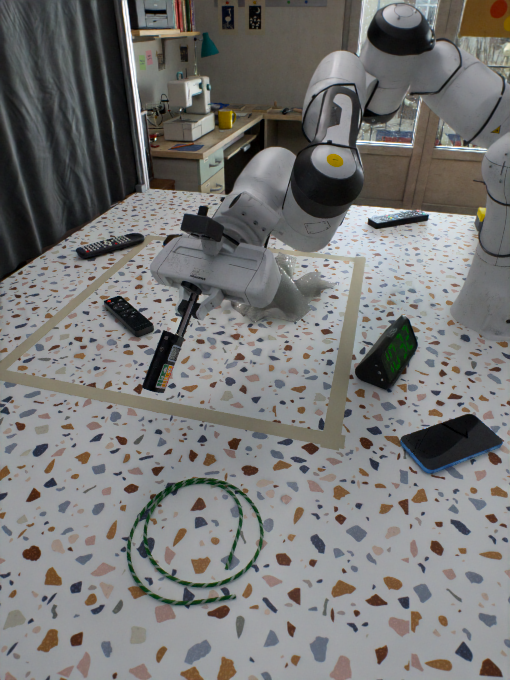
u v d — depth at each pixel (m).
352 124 0.677
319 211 0.638
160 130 2.631
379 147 3.445
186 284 0.602
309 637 0.473
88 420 0.733
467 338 0.920
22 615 0.489
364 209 1.547
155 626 0.482
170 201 1.618
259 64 3.336
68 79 1.268
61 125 1.276
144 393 0.786
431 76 0.831
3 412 0.748
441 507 0.600
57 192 1.320
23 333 0.937
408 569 0.532
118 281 1.123
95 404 0.764
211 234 0.608
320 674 0.445
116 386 0.801
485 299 0.905
